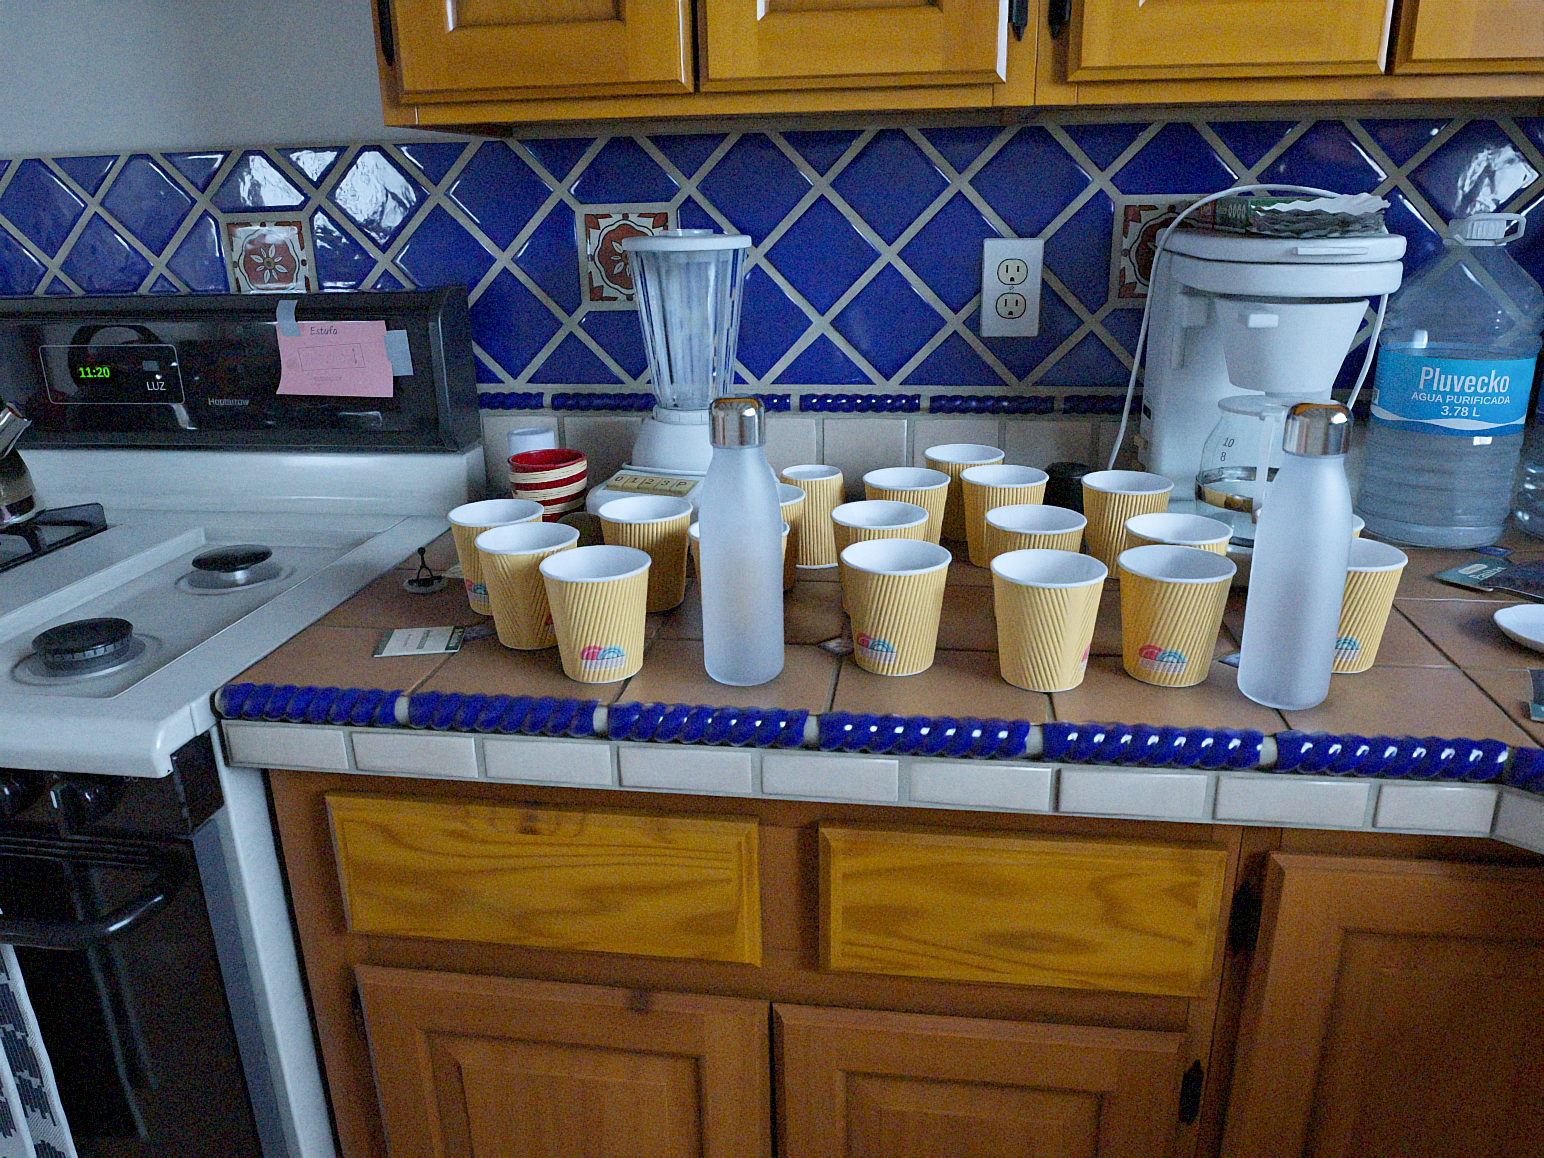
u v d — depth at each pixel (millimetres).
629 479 1251
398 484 1437
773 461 1443
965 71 971
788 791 867
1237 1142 944
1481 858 849
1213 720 829
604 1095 1025
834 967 941
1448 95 940
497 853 953
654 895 944
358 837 969
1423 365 1154
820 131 1306
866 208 1326
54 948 877
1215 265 1031
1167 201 1278
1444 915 845
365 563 1245
